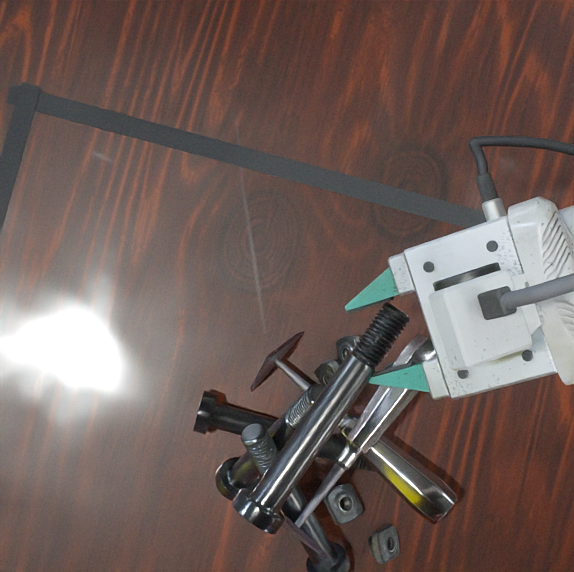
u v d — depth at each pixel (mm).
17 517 861
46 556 860
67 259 868
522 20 875
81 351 866
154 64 873
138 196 870
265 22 875
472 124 872
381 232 869
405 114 872
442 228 869
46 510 862
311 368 865
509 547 861
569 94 873
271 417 864
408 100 873
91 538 861
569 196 870
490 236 596
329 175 870
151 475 862
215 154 871
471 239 601
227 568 860
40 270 868
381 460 822
